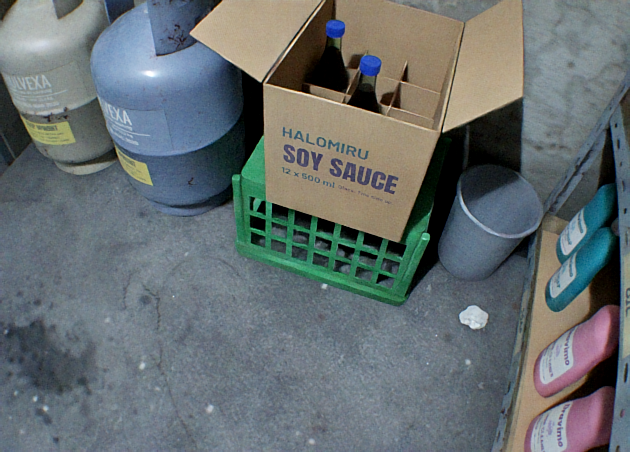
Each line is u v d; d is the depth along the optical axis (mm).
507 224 1045
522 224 982
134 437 800
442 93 774
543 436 652
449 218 1007
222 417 844
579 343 659
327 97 805
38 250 1011
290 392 885
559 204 984
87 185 1132
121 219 1081
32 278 967
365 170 688
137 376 872
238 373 898
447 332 981
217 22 616
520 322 896
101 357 884
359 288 999
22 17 792
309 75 833
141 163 905
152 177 937
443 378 920
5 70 832
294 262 1023
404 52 854
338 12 829
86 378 854
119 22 773
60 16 809
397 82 823
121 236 1054
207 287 1000
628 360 452
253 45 636
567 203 1013
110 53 751
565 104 824
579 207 1005
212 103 837
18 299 933
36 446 757
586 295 893
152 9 667
